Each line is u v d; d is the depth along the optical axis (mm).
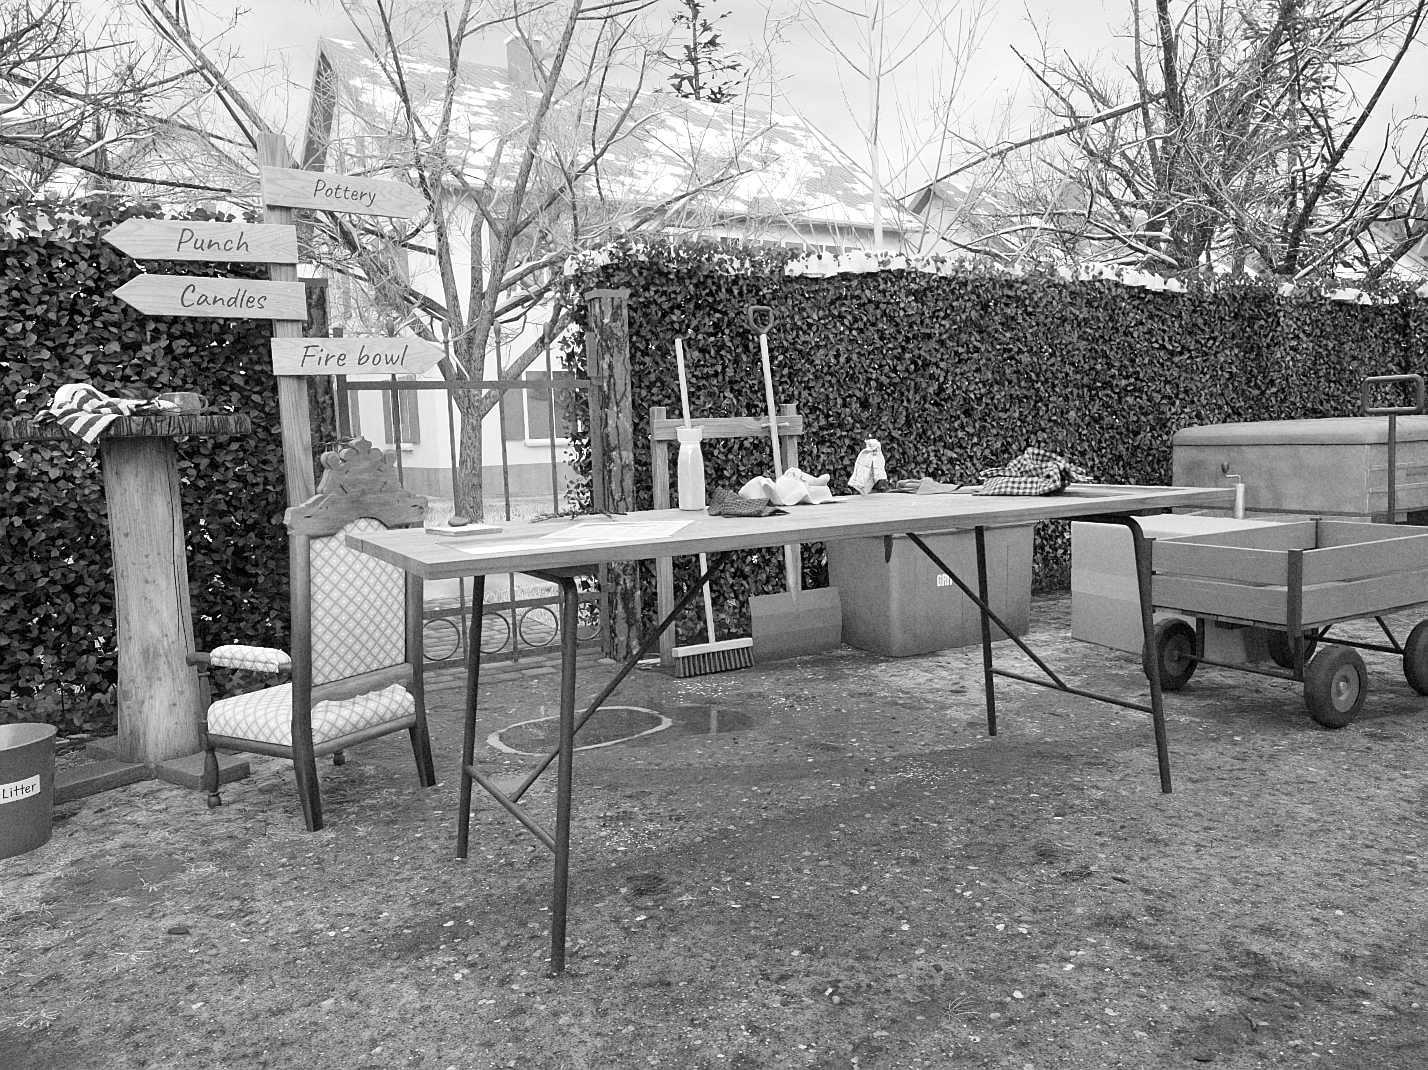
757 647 4325
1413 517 5324
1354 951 1901
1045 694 3703
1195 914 2053
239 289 3417
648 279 4890
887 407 5263
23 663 3493
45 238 3408
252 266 3718
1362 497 4841
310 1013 1812
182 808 2840
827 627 4480
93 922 2199
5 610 3669
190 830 2675
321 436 3811
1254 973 1835
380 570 2790
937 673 4064
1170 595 3496
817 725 3416
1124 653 4297
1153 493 2605
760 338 4455
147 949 2070
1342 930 1977
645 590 4819
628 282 4441
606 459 4365
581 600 4368
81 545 3630
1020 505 2391
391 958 1984
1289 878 2198
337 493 2644
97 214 3502
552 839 1936
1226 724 3282
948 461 5422
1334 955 1888
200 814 2810
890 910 2107
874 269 5004
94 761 3330
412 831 2625
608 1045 1681
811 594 4451
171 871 2442
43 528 3499
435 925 2116
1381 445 4863
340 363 3571
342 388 3848
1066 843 2395
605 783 2926
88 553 3564
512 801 2146
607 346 4322
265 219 3501
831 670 4175
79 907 2274
